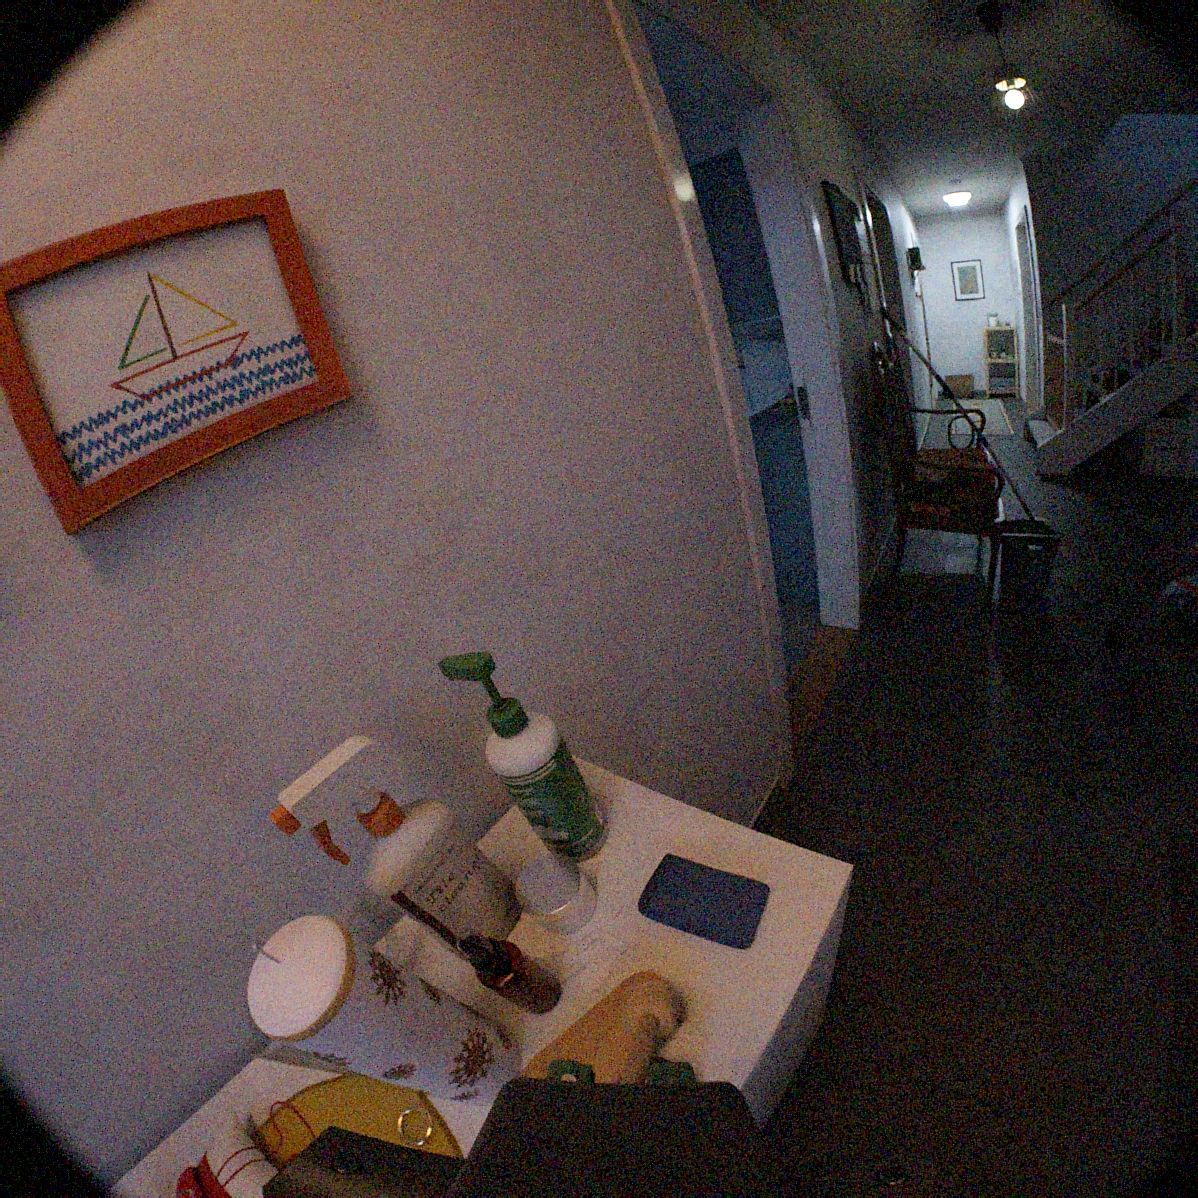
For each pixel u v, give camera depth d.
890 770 1.285
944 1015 0.682
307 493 0.343
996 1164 0.386
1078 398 2.607
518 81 0.391
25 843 0.170
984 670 1.469
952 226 4.071
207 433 0.260
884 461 2.177
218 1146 0.170
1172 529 1.661
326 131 0.265
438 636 0.461
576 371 0.556
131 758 0.245
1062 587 1.661
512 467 0.505
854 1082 0.637
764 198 1.180
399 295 0.369
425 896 0.310
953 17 0.744
